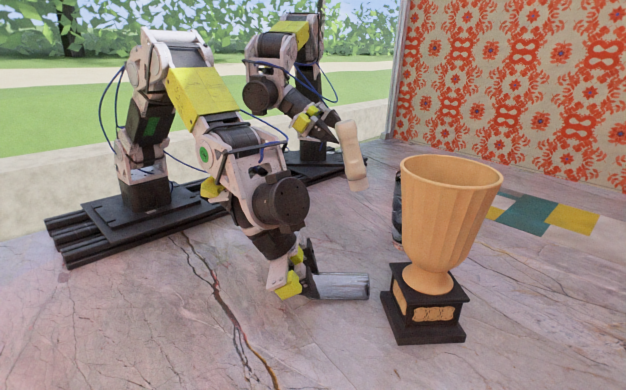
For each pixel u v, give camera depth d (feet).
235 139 1.405
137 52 1.553
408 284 1.506
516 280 1.951
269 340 1.500
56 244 2.027
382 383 1.329
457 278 1.949
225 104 1.506
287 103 2.219
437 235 1.299
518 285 1.910
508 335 1.574
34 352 1.402
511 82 3.625
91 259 1.953
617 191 3.244
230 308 1.670
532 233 2.449
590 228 2.550
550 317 1.690
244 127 1.480
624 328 1.640
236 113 1.531
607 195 3.161
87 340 1.466
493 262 2.107
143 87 1.620
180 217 2.246
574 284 1.936
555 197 3.075
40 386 1.269
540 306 1.760
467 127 4.073
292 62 2.206
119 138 2.138
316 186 3.115
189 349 1.442
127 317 1.594
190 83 1.453
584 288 1.906
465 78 3.942
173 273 1.901
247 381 1.317
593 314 1.720
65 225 2.237
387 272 1.977
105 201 2.356
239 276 1.897
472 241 1.362
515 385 1.341
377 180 3.306
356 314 1.662
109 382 1.293
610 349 1.520
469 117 4.026
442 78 4.129
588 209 2.865
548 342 1.545
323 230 2.392
